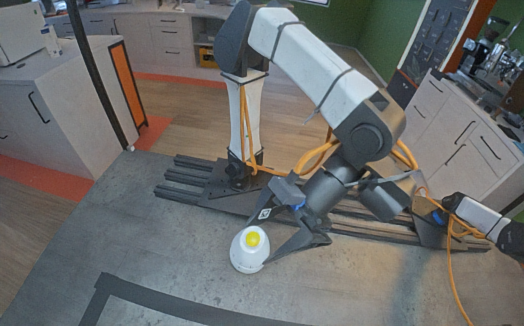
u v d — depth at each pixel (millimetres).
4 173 1399
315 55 225
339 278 470
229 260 480
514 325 363
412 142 1913
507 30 1228
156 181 621
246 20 243
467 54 1488
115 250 460
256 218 308
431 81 1698
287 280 459
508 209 573
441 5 1935
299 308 418
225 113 2328
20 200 1261
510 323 367
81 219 500
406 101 2631
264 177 617
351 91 208
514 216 1128
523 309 390
